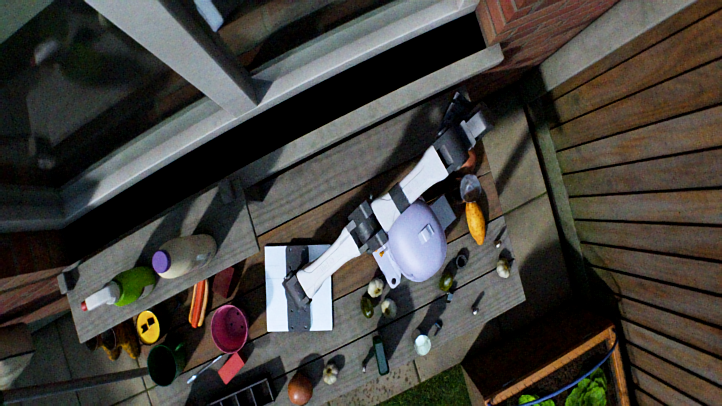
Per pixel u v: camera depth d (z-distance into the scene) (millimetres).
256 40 1146
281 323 1414
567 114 1919
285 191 1420
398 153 1424
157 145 1085
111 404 2262
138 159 1084
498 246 1387
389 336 1429
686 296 1369
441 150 1082
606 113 1599
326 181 1422
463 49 1154
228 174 1148
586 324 1955
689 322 1377
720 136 1043
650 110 1333
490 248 1431
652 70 1262
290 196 1420
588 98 1702
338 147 1421
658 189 1408
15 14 518
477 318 1433
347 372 1428
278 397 1426
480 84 1761
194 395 1422
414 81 1153
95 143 1141
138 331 1332
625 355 1939
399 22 1091
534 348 2017
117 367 2261
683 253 1346
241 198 1092
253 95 1051
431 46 1153
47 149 1139
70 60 1630
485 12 1086
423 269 1269
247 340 1423
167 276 908
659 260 1492
